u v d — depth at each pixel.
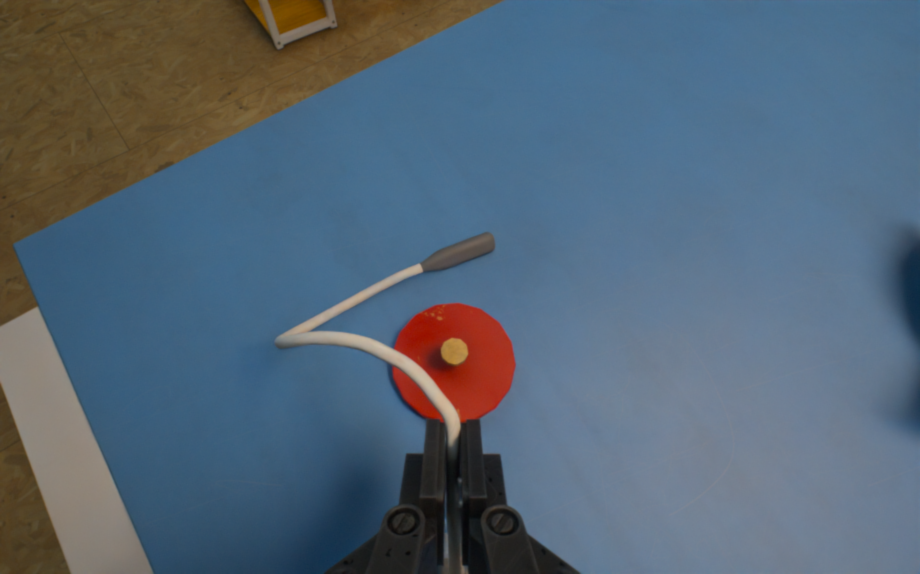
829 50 0.371
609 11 0.388
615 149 0.321
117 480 0.223
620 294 0.272
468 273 0.276
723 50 0.369
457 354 0.231
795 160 0.320
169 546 0.211
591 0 0.394
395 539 0.121
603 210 0.298
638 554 0.213
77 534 0.215
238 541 0.213
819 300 0.273
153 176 0.303
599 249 0.285
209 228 0.286
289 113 0.330
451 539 0.159
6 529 0.823
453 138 0.323
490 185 0.305
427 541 0.127
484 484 0.137
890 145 0.328
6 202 1.129
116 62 1.351
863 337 0.263
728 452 0.234
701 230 0.293
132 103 1.281
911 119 0.339
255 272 0.274
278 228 0.287
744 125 0.333
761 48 0.371
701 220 0.296
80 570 0.209
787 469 0.231
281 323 0.260
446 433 0.164
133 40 1.394
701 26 0.381
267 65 1.358
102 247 0.279
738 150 0.323
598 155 0.318
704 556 0.214
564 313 0.266
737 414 0.242
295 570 0.208
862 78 0.357
